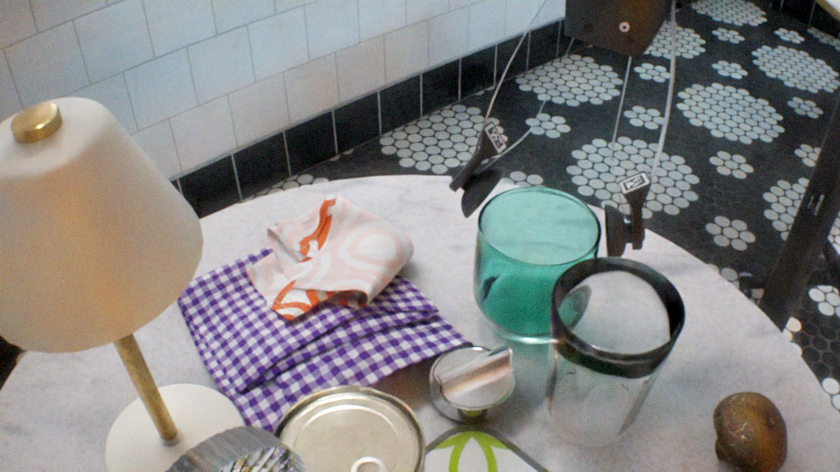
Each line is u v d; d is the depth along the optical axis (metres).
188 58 1.494
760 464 0.367
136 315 0.272
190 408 0.422
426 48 1.967
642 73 2.321
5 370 1.374
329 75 1.791
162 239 0.281
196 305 0.502
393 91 1.963
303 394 0.428
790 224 1.725
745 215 1.752
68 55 1.295
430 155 1.950
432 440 0.424
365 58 1.840
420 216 0.584
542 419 0.435
